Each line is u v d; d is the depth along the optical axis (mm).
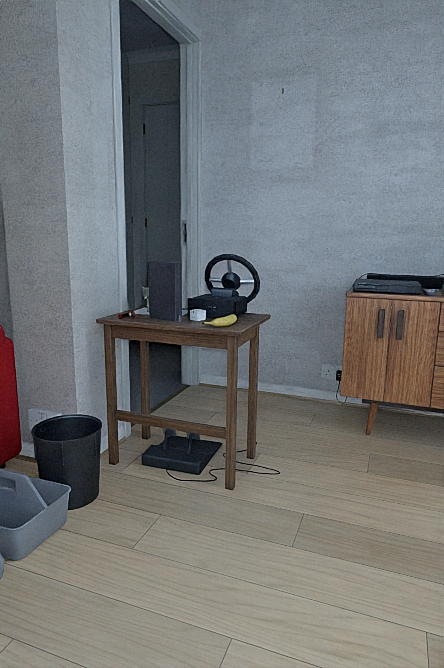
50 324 1820
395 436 2261
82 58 1707
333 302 2614
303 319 2693
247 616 1177
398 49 2277
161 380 3084
